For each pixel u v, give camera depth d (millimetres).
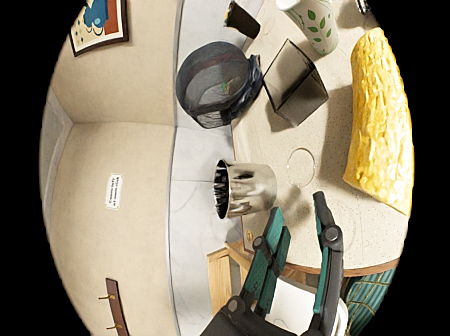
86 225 220
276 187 202
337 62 68
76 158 248
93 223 263
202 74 211
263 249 81
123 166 493
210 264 380
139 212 471
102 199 350
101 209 328
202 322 368
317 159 122
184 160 724
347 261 52
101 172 386
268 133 237
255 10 240
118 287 228
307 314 74
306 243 123
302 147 150
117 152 489
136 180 518
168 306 339
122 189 451
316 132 123
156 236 477
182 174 684
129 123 592
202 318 381
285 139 187
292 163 170
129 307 210
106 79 267
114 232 343
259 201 182
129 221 420
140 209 480
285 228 110
